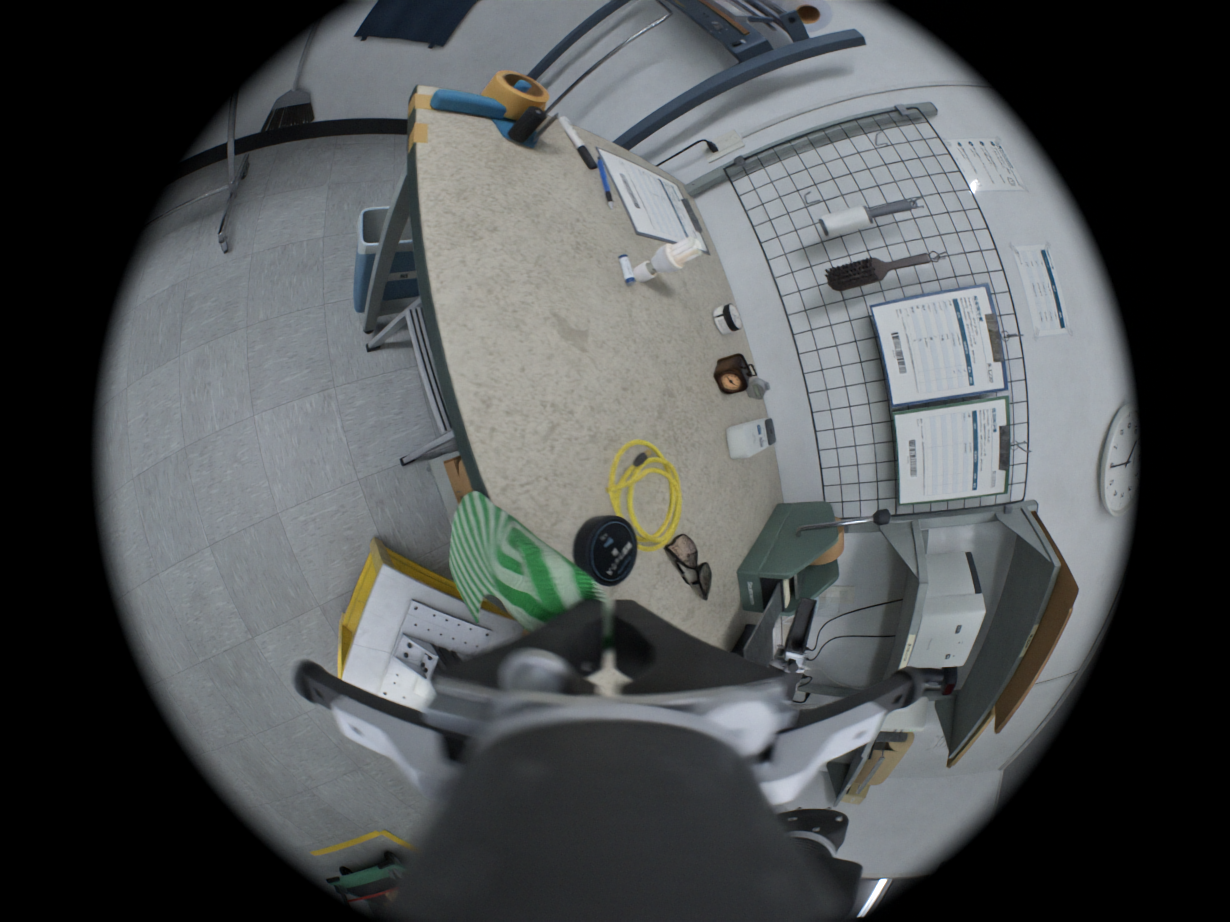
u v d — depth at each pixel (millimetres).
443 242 253
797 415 779
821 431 695
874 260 447
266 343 572
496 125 288
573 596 142
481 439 277
